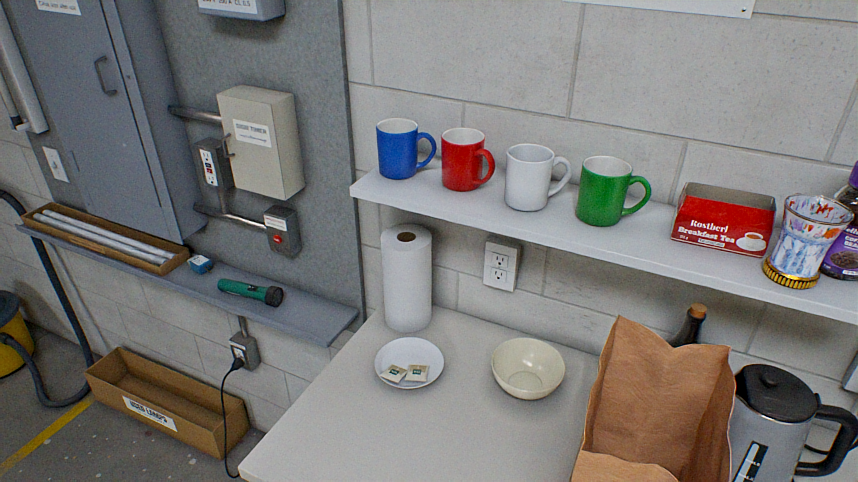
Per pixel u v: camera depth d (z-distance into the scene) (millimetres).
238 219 1490
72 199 1895
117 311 2205
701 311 992
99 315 2297
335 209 1365
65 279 2272
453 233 1265
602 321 1204
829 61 802
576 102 995
